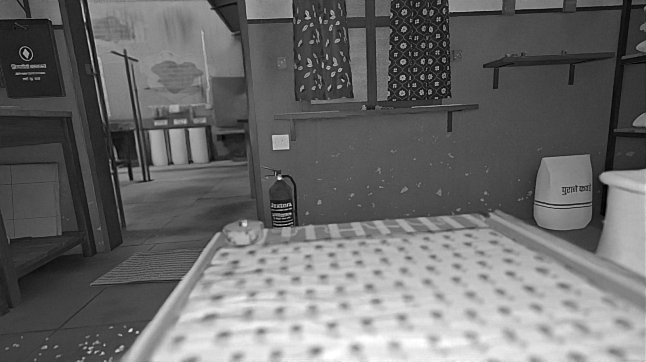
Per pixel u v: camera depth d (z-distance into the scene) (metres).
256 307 0.588
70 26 1.860
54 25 1.846
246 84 2.132
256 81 1.977
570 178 1.975
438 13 1.831
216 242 0.932
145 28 6.460
